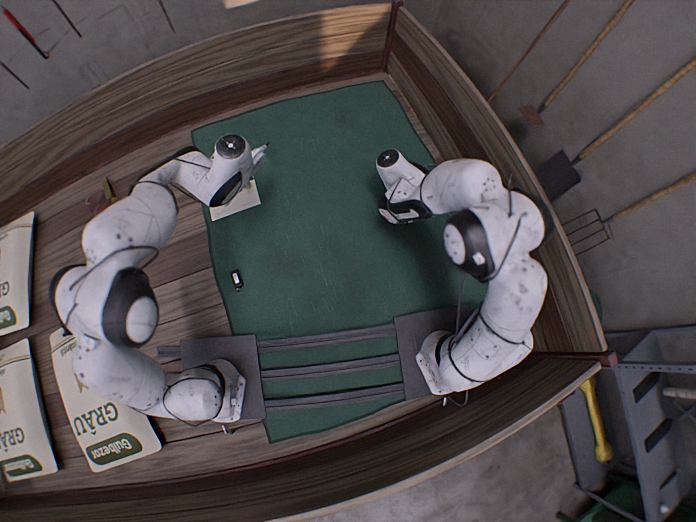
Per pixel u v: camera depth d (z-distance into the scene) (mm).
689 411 917
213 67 986
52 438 796
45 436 741
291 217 1106
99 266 343
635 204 1092
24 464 657
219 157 592
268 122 1227
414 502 1486
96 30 1211
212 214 1097
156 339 960
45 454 707
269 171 1157
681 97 720
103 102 865
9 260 876
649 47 754
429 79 1022
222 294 1017
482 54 1845
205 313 997
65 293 317
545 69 1388
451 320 976
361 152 1196
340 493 545
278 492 618
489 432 574
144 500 649
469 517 1445
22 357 803
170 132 1204
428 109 1129
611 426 1500
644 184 1056
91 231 330
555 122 1510
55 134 849
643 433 972
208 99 1133
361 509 1468
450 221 457
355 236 1094
